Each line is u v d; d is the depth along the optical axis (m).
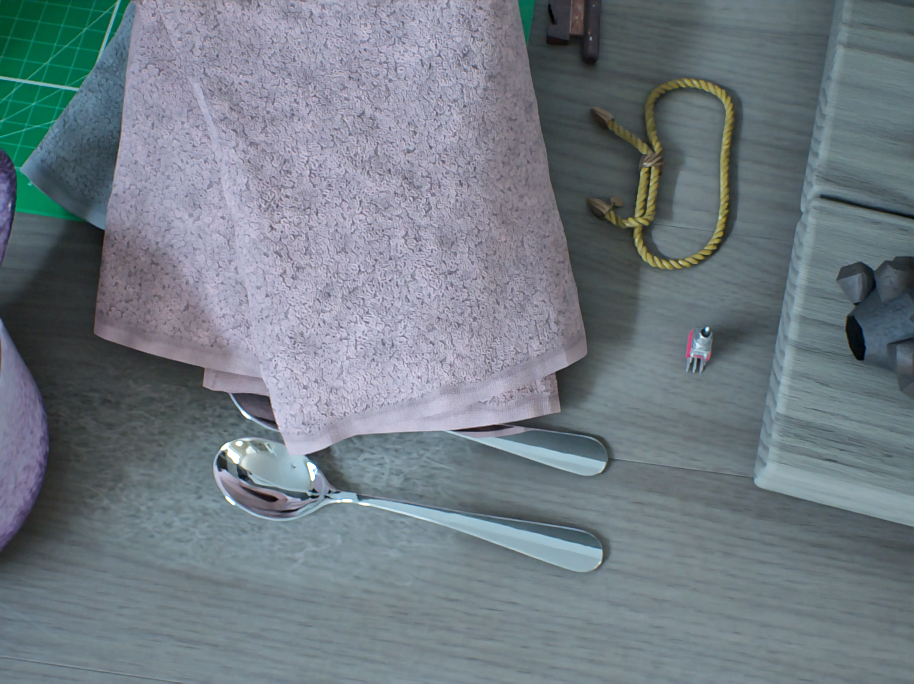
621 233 0.482
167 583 0.425
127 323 0.437
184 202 0.425
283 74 0.425
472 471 0.443
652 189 0.482
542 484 0.441
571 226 0.482
